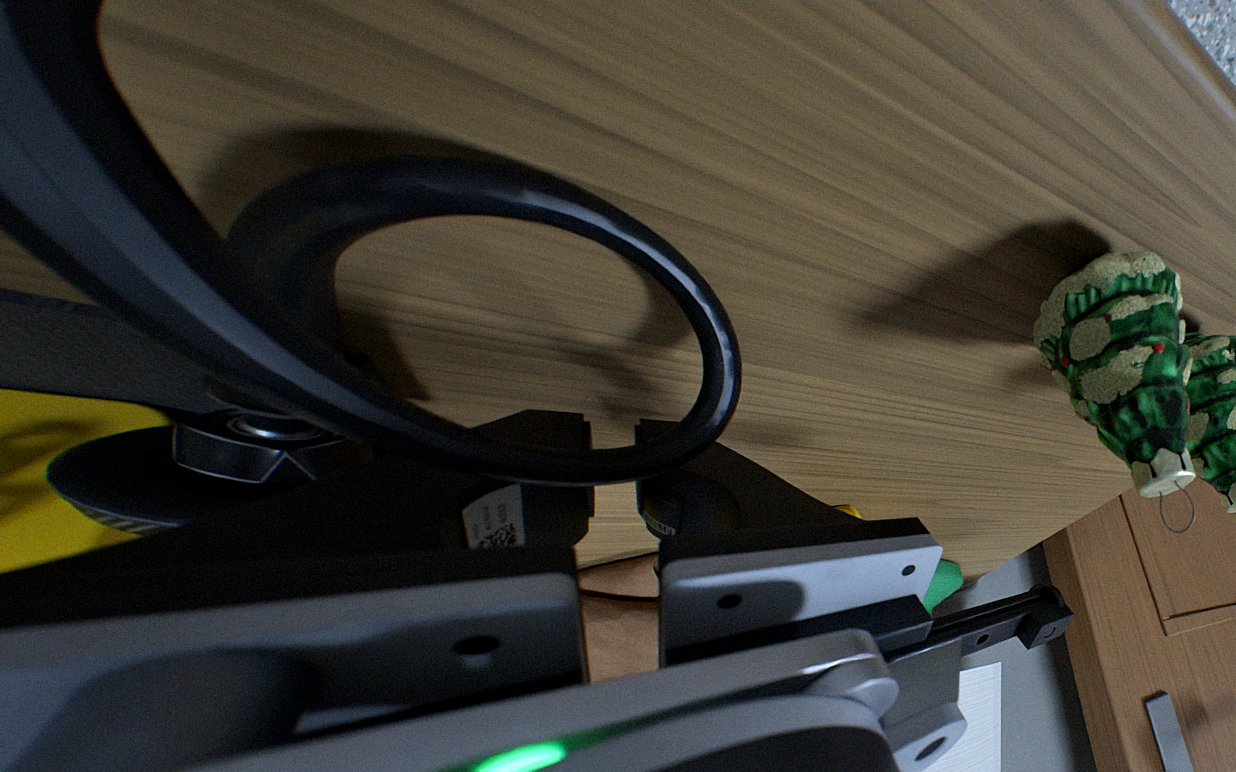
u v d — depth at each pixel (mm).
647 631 185
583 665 52
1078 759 504
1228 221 96
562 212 61
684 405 113
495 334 84
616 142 61
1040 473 208
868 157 70
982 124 69
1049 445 182
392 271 70
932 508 221
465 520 62
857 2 54
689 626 56
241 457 73
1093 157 77
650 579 189
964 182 76
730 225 75
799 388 117
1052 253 94
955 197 78
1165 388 82
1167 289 88
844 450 151
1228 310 124
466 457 59
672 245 76
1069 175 79
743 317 92
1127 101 70
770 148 66
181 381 77
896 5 55
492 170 56
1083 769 502
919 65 60
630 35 52
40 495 70
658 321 89
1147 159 79
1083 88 67
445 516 57
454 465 59
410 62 51
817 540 67
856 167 70
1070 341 88
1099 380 84
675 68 56
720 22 53
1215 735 425
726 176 68
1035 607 105
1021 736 477
